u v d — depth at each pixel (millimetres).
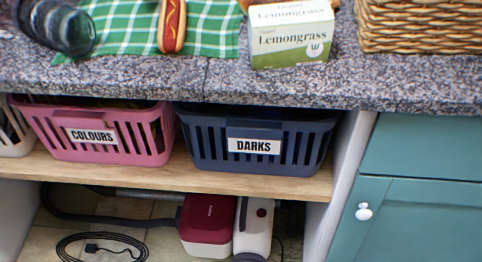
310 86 650
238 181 966
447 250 1021
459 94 624
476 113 633
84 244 1604
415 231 969
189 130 860
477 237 957
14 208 1533
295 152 919
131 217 1651
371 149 753
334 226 1016
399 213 918
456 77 642
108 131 889
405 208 900
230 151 892
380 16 619
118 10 774
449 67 654
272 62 663
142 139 909
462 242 983
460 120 672
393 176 813
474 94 622
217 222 1389
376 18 620
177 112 816
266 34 621
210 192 979
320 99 649
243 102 674
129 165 1002
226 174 978
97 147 952
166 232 1608
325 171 967
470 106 624
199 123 836
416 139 718
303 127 808
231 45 707
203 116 807
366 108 652
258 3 714
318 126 800
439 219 918
